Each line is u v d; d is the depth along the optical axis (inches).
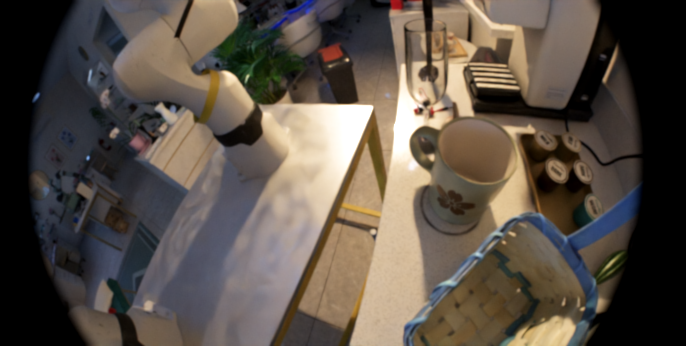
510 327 5.71
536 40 8.48
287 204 15.77
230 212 17.07
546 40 7.47
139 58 7.68
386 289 9.49
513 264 6.99
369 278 10.11
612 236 5.01
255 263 13.46
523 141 11.22
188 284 13.66
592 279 3.02
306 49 79.39
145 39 7.65
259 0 113.43
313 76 99.20
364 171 56.85
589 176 6.63
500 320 6.32
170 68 9.35
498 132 7.87
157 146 45.56
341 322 35.81
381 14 136.23
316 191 15.69
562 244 4.42
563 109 9.97
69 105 91.98
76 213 58.99
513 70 12.96
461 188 7.44
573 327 2.82
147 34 7.68
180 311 12.17
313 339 34.72
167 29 8.24
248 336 10.21
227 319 11.20
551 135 9.10
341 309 37.55
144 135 101.74
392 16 52.59
